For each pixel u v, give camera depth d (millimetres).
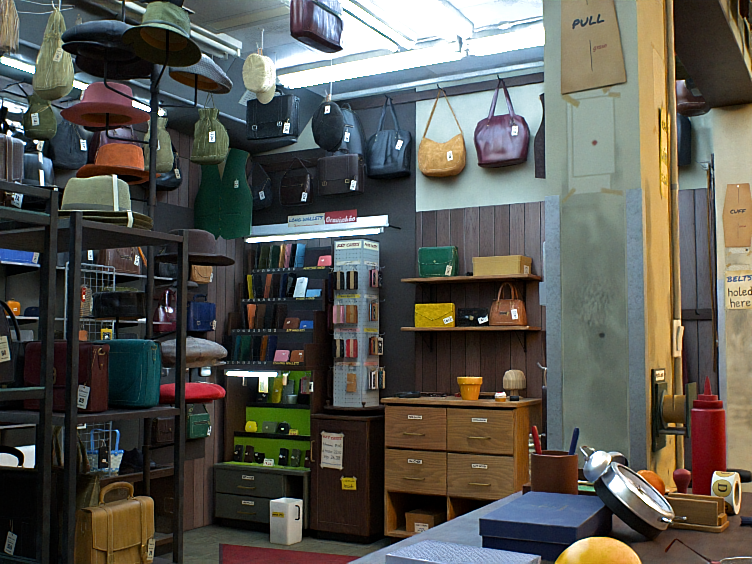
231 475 5563
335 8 3106
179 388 2484
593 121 1795
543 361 5064
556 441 1788
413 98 5577
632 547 1106
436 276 5270
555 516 1083
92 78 4541
